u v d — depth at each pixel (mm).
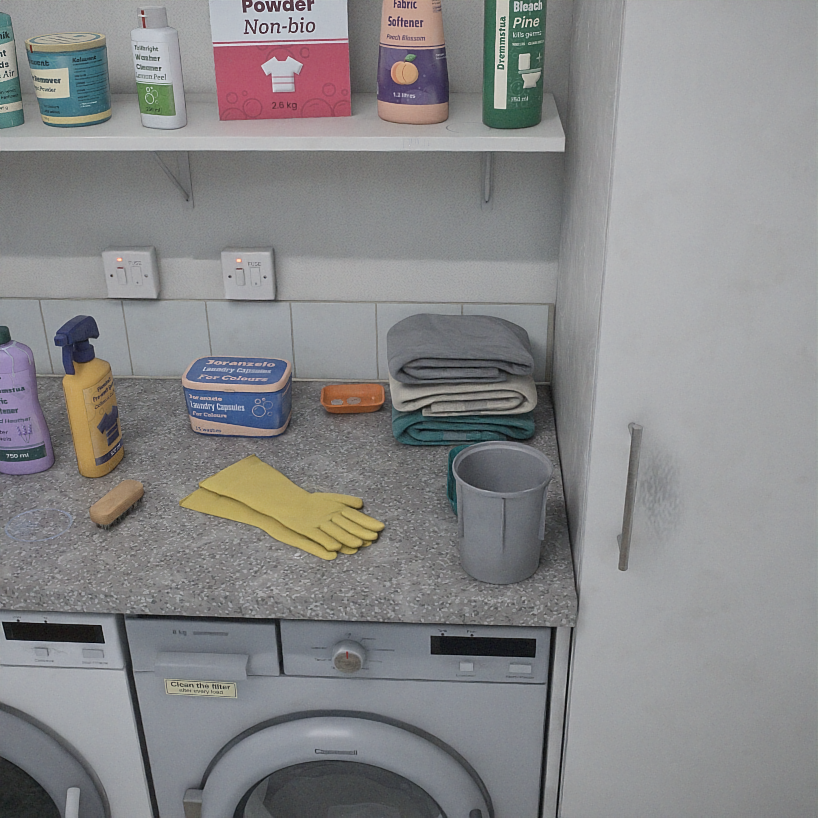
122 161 1754
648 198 1120
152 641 1487
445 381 1654
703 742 1484
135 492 1541
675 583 1356
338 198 1762
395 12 1425
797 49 1040
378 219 1776
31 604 1411
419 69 1446
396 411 1741
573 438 1475
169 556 1454
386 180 1743
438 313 1842
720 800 1536
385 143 1432
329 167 1738
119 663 1514
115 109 1598
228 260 1790
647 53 1051
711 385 1220
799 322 1176
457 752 1567
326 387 1849
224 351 1902
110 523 1517
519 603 1361
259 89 1504
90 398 1571
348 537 1464
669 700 1450
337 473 1639
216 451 1702
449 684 1500
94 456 1612
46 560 1449
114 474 1644
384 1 1435
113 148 1457
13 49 1471
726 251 1143
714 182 1108
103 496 1589
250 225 1794
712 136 1085
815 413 1229
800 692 1430
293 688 1521
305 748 1513
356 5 1615
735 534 1315
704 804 1542
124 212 1796
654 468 1277
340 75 1504
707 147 1091
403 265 1812
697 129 1083
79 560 1448
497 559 1369
